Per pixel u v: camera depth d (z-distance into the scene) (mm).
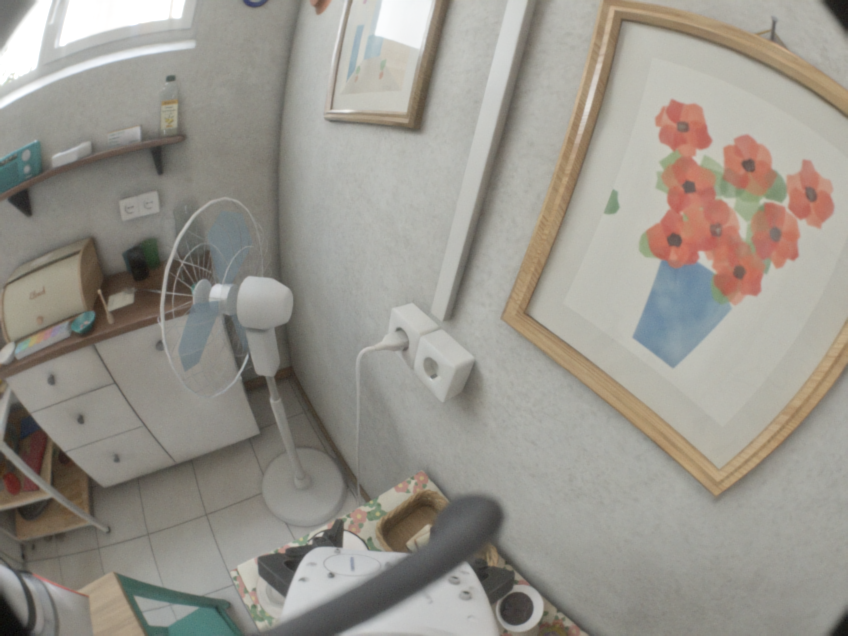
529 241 291
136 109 455
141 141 492
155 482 849
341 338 782
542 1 170
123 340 559
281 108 808
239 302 498
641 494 241
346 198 570
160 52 388
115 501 668
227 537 817
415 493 499
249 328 567
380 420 725
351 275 634
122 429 645
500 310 346
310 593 86
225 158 789
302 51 602
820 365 85
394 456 726
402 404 604
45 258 384
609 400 244
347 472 1212
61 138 284
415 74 313
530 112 240
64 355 406
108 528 548
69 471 536
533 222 281
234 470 1066
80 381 471
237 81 641
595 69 165
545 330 291
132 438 689
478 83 269
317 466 1181
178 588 547
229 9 435
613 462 266
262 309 512
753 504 133
